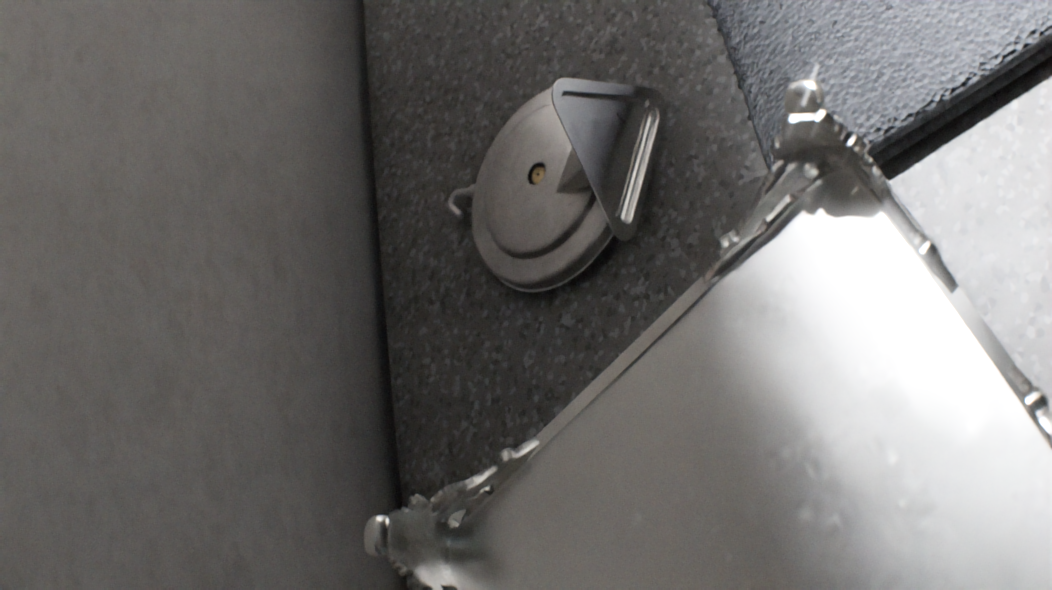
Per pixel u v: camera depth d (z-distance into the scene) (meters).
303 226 0.385
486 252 0.351
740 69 0.304
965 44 0.246
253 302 0.341
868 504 0.161
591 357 0.314
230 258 0.340
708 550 0.180
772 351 0.185
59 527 0.236
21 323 0.252
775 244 0.192
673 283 0.302
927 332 0.164
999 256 0.233
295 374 0.344
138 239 0.305
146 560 0.256
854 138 0.170
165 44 0.356
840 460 0.168
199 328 0.313
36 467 0.237
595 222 0.321
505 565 0.211
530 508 0.211
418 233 0.395
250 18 0.412
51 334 0.260
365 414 0.368
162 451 0.278
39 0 0.305
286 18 0.437
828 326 0.178
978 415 0.153
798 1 0.292
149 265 0.305
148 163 0.323
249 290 0.342
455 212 0.373
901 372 0.165
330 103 0.439
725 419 0.187
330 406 0.353
